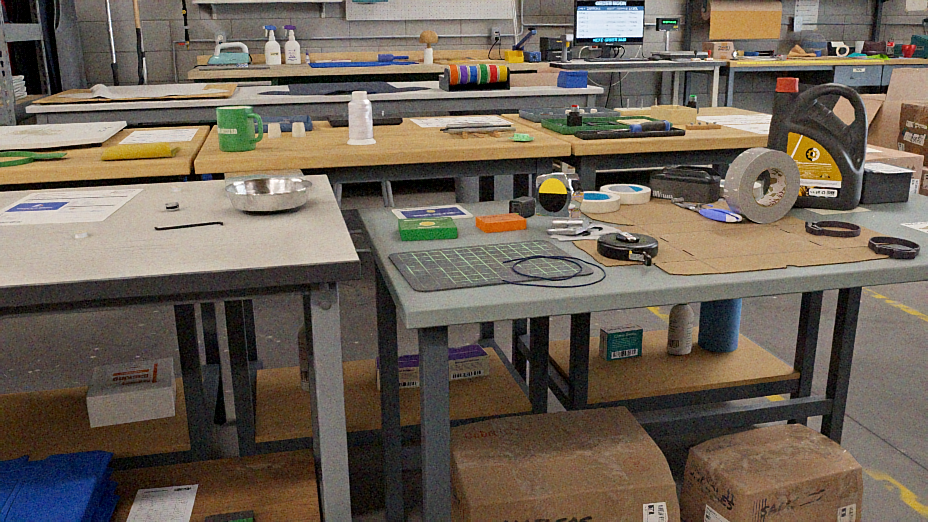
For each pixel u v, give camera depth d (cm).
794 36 655.4
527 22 603.4
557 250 143.3
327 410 121.0
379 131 212.4
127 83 552.6
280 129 212.3
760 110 666.4
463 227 161.5
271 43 552.4
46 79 372.8
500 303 118.3
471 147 183.5
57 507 145.3
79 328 327.5
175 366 290.1
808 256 138.2
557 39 573.8
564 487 158.0
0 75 317.8
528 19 603.0
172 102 329.7
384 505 205.1
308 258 112.4
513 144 187.3
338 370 119.7
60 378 280.7
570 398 213.9
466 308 117.2
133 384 203.8
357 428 200.5
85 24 536.8
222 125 179.2
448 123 227.1
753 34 618.2
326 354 118.6
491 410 207.6
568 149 188.3
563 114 227.6
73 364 292.4
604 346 236.7
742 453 189.2
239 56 540.7
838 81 592.8
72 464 161.8
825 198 171.4
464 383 222.9
